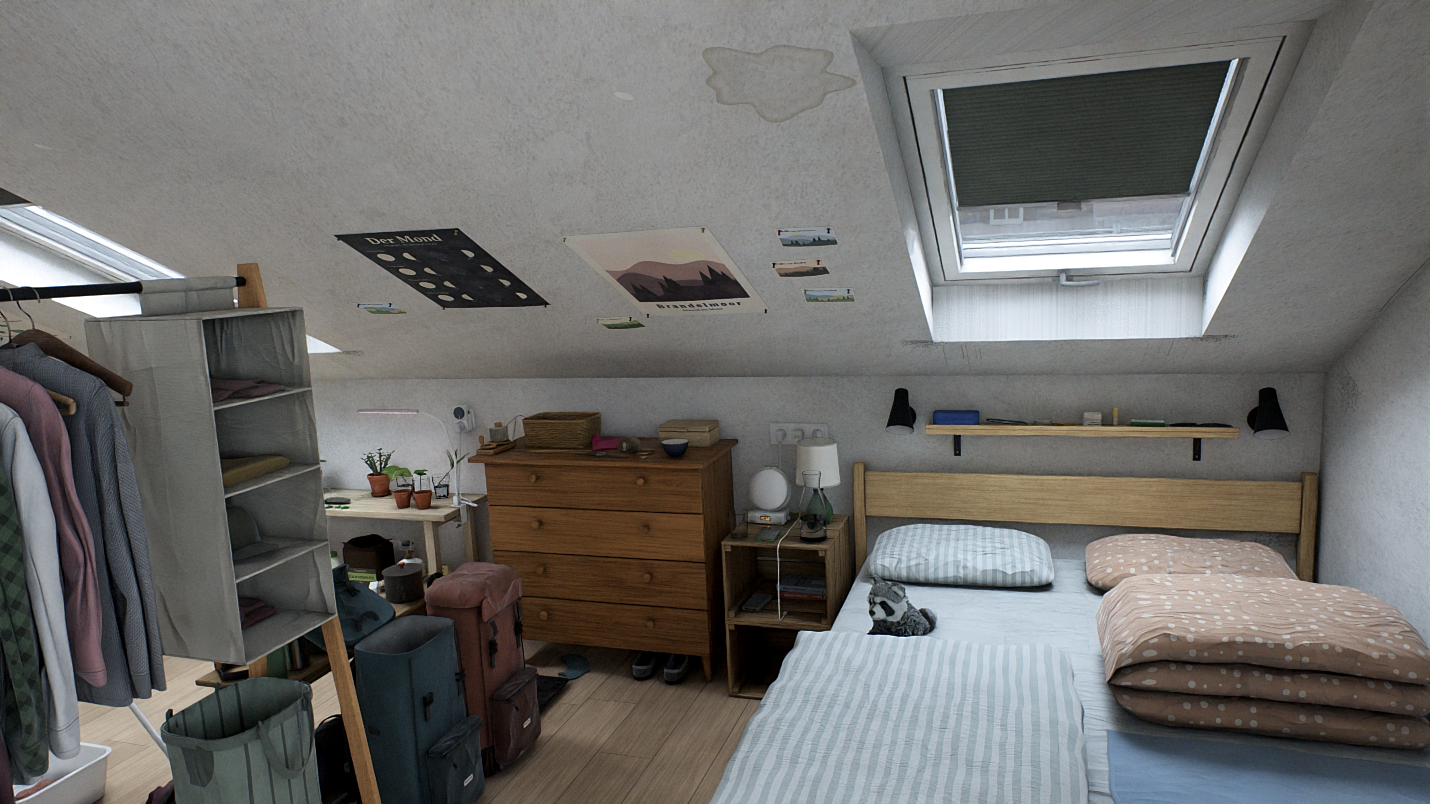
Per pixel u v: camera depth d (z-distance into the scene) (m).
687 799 2.748
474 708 2.876
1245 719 2.021
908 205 2.386
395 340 3.549
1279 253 2.224
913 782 1.700
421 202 2.369
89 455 1.697
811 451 3.340
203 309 2.153
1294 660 1.971
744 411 3.631
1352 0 1.504
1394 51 1.511
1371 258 2.207
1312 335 2.698
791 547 3.196
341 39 1.730
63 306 3.505
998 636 2.620
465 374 3.935
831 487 3.572
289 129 2.070
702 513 3.353
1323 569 3.002
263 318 2.242
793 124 1.871
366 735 2.592
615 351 3.438
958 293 2.984
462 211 2.398
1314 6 1.583
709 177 2.111
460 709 2.732
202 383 1.957
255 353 2.267
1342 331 2.650
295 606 2.361
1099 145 2.179
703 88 1.779
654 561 3.426
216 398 2.050
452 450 3.816
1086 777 1.738
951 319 3.004
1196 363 3.012
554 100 1.864
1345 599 2.161
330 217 2.507
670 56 1.692
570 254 2.605
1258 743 2.014
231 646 2.056
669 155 2.033
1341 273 2.297
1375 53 1.519
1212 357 2.945
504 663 2.968
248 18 1.694
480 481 4.064
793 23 1.574
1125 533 3.265
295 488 2.298
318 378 4.225
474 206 2.364
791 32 1.597
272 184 2.345
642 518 3.412
